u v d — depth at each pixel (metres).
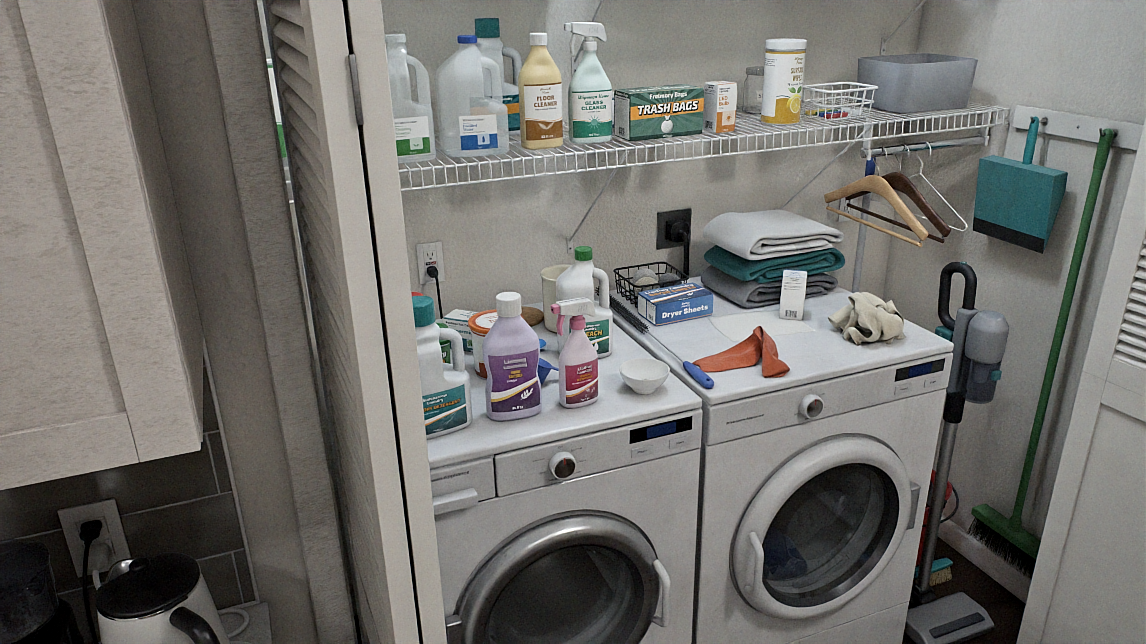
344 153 0.756
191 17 1.022
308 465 1.281
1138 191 1.869
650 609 1.905
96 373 0.812
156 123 1.021
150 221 0.791
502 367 1.671
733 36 2.392
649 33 2.292
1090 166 2.179
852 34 2.542
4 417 0.795
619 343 2.069
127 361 0.813
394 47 2.054
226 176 1.101
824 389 1.925
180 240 1.059
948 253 2.668
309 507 1.306
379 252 0.801
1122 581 2.090
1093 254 2.211
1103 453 2.070
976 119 2.326
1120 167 2.106
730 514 1.960
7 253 0.747
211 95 1.061
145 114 0.909
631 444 1.766
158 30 1.014
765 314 2.222
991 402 2.607
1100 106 2.128
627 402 1.789
